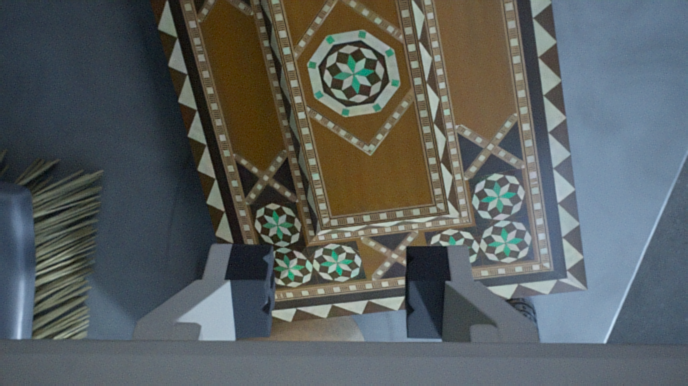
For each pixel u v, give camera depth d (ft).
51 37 1.336
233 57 1.076
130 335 1.515
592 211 1.329
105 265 1.470
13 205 1.228
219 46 1.077
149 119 1.365
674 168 1.290
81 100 1.368
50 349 0.582
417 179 1.078
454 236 1.120
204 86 1.106
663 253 4.552
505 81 1.051
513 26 1.030
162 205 1.416
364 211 1.102
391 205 1.095
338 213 1.108
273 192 1.133
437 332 0.715
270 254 0.724
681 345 0.581
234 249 0.726
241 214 1.163
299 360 0.569
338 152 1.078
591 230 1.341
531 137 1.077
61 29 1.330
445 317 0.701
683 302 4.637
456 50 1.034
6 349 0.582
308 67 1.044
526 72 1.050
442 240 1.125
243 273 0.699
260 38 1.055
